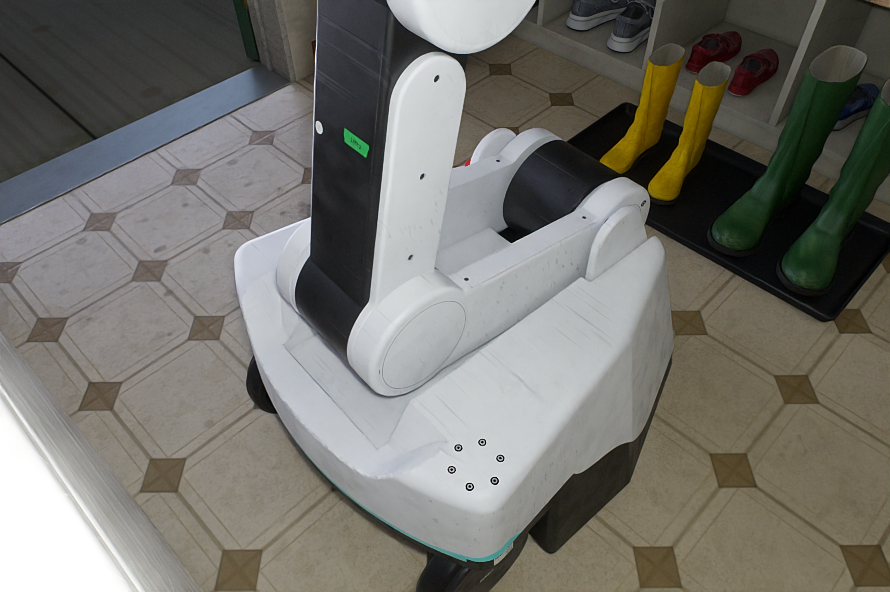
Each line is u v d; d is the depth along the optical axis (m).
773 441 1.205
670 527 1.105
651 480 1.160
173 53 2.123
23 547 0.167
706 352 1.335
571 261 0.935
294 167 1.738
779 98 1.627
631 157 1.679
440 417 0.809
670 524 1.109
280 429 1.236
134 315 1.420
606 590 1.042
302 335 0.976
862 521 1.107
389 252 0.710
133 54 2.123
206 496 1.152
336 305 0.777
